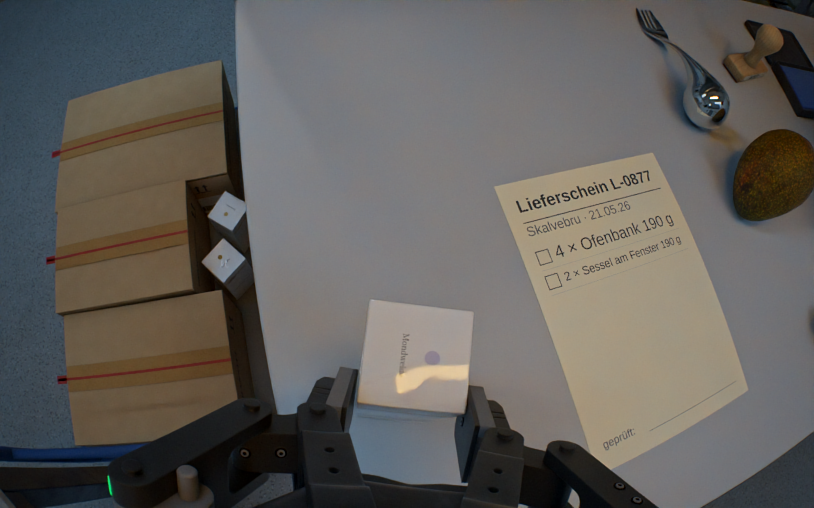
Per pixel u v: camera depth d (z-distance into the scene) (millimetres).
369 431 286
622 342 322
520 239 342
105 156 916
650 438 298
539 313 324
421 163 356
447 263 331
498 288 328
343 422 149
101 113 953
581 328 323
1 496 318
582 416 301
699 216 369
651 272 344
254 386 951
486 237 340
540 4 438
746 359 327
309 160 348
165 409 757
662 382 314
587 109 393
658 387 312
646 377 314
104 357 772
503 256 337
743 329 336
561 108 390
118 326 797
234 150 1086
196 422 118
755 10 513
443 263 330
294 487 130
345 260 324
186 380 781
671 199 370
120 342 787
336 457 108
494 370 308
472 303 322
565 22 432
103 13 1521
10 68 1397
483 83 390
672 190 374
